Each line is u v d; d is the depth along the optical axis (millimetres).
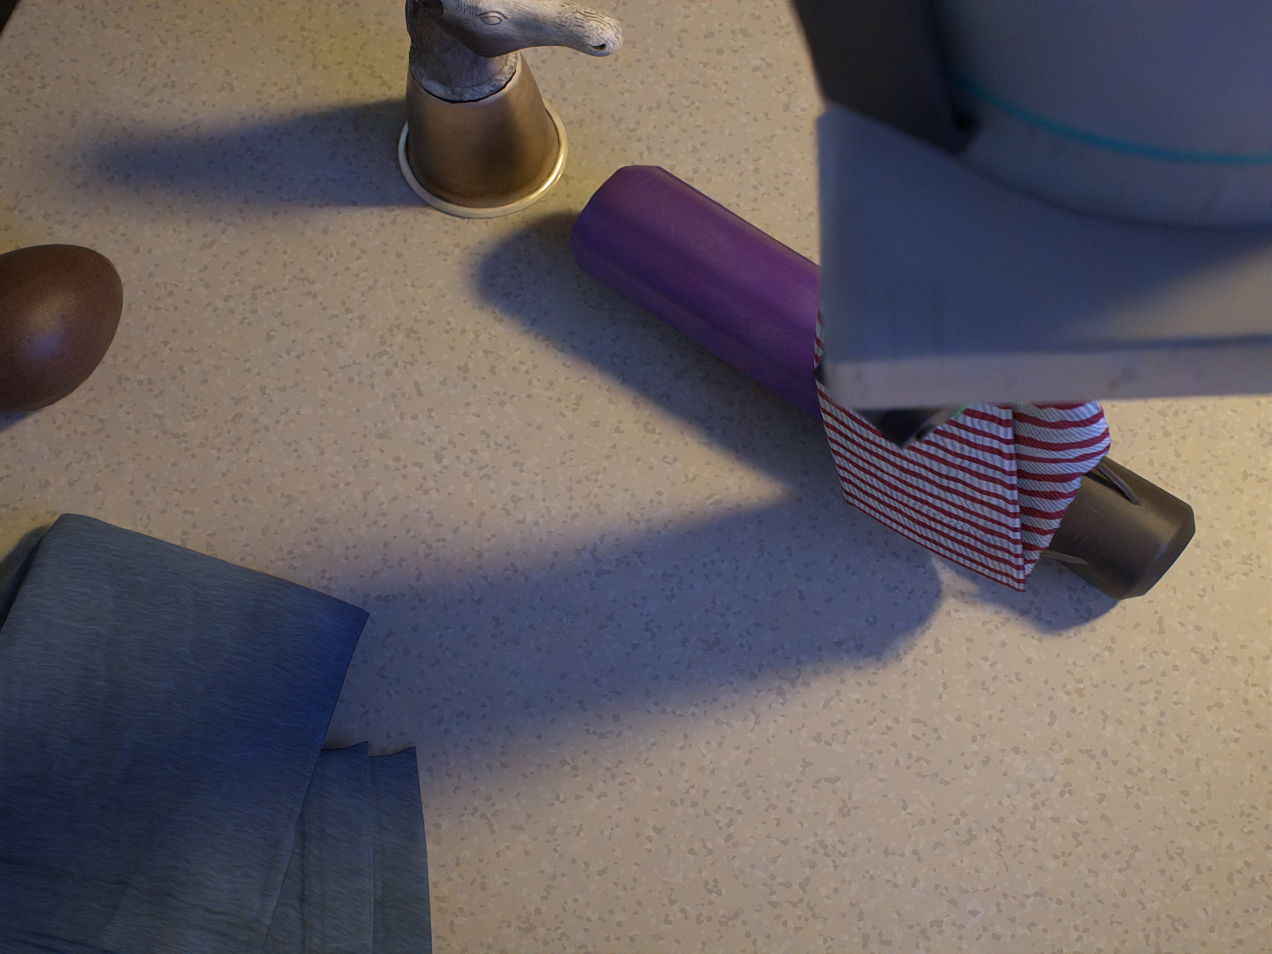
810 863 643
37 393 662
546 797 651
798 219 720
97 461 691
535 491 686
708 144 731
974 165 226
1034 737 656
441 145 681
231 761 640
